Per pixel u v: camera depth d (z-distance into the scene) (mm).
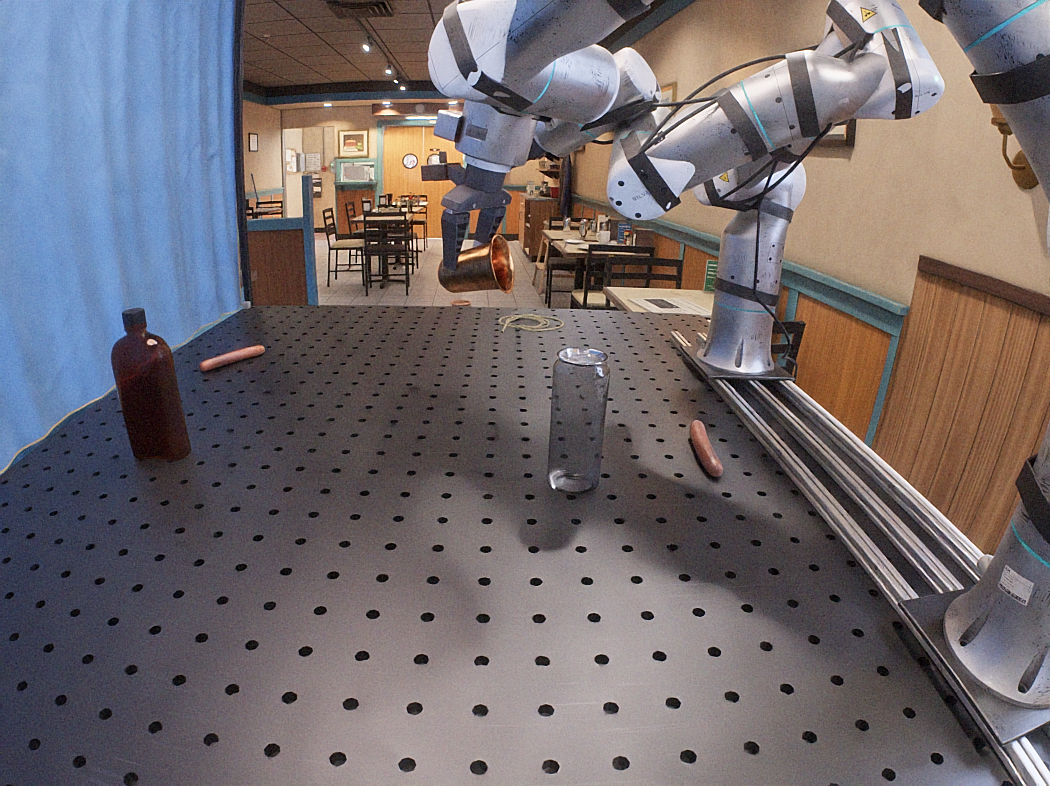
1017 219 1031
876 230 1590
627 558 566
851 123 1624
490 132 651
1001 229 1087
